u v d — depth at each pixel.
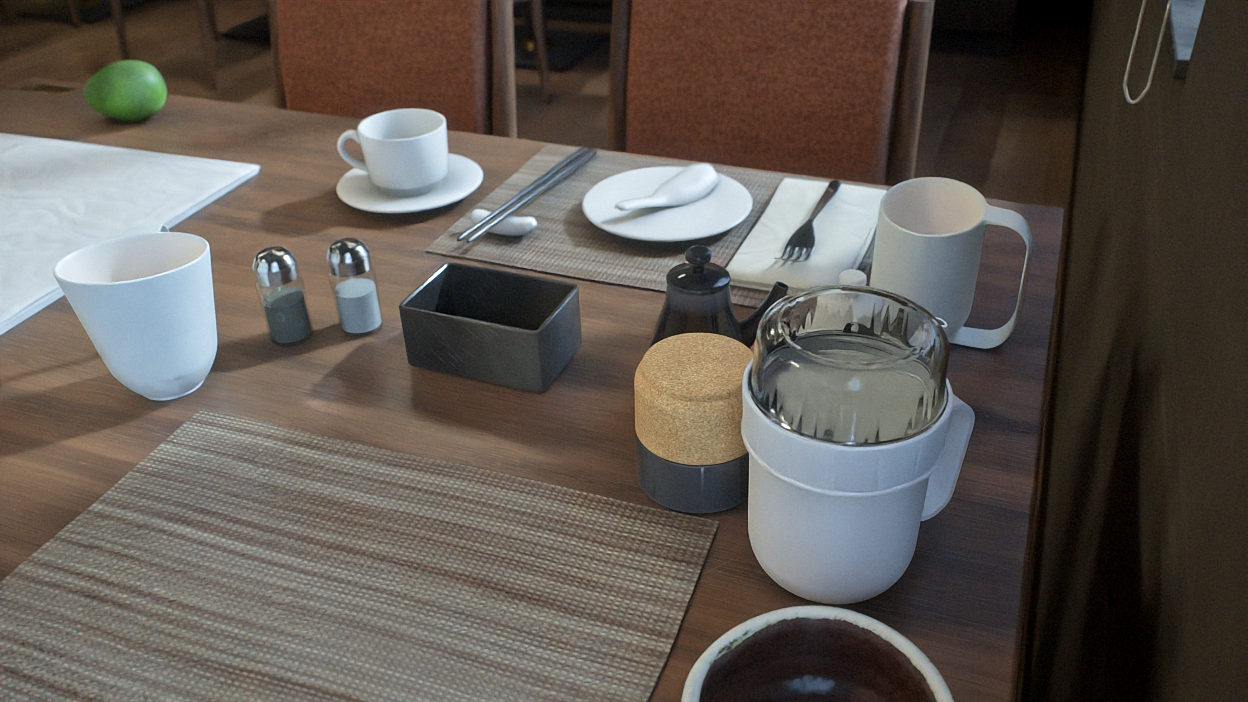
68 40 4.198
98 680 0.537
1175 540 0.618
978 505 0.632
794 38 1.245
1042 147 2.993
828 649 0.493
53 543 0.624
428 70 1.446
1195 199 0.779
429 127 1.036
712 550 0.606
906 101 1.244
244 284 0.891
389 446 0.697
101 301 0.686
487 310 0.813
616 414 0.720
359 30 1.467
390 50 1.458
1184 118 0.918
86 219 0.993
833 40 1.230
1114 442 0.964
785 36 1.248
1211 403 0.593
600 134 3.177
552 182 1.011
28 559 0.613
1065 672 0.995
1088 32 3.677
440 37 1.424
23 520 0.646
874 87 1.229
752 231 0.925
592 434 0.702
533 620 0.563
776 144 1.296
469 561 0.602
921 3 1.200
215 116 1.241
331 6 1.472
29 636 0.563
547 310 0.791
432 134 0.980
